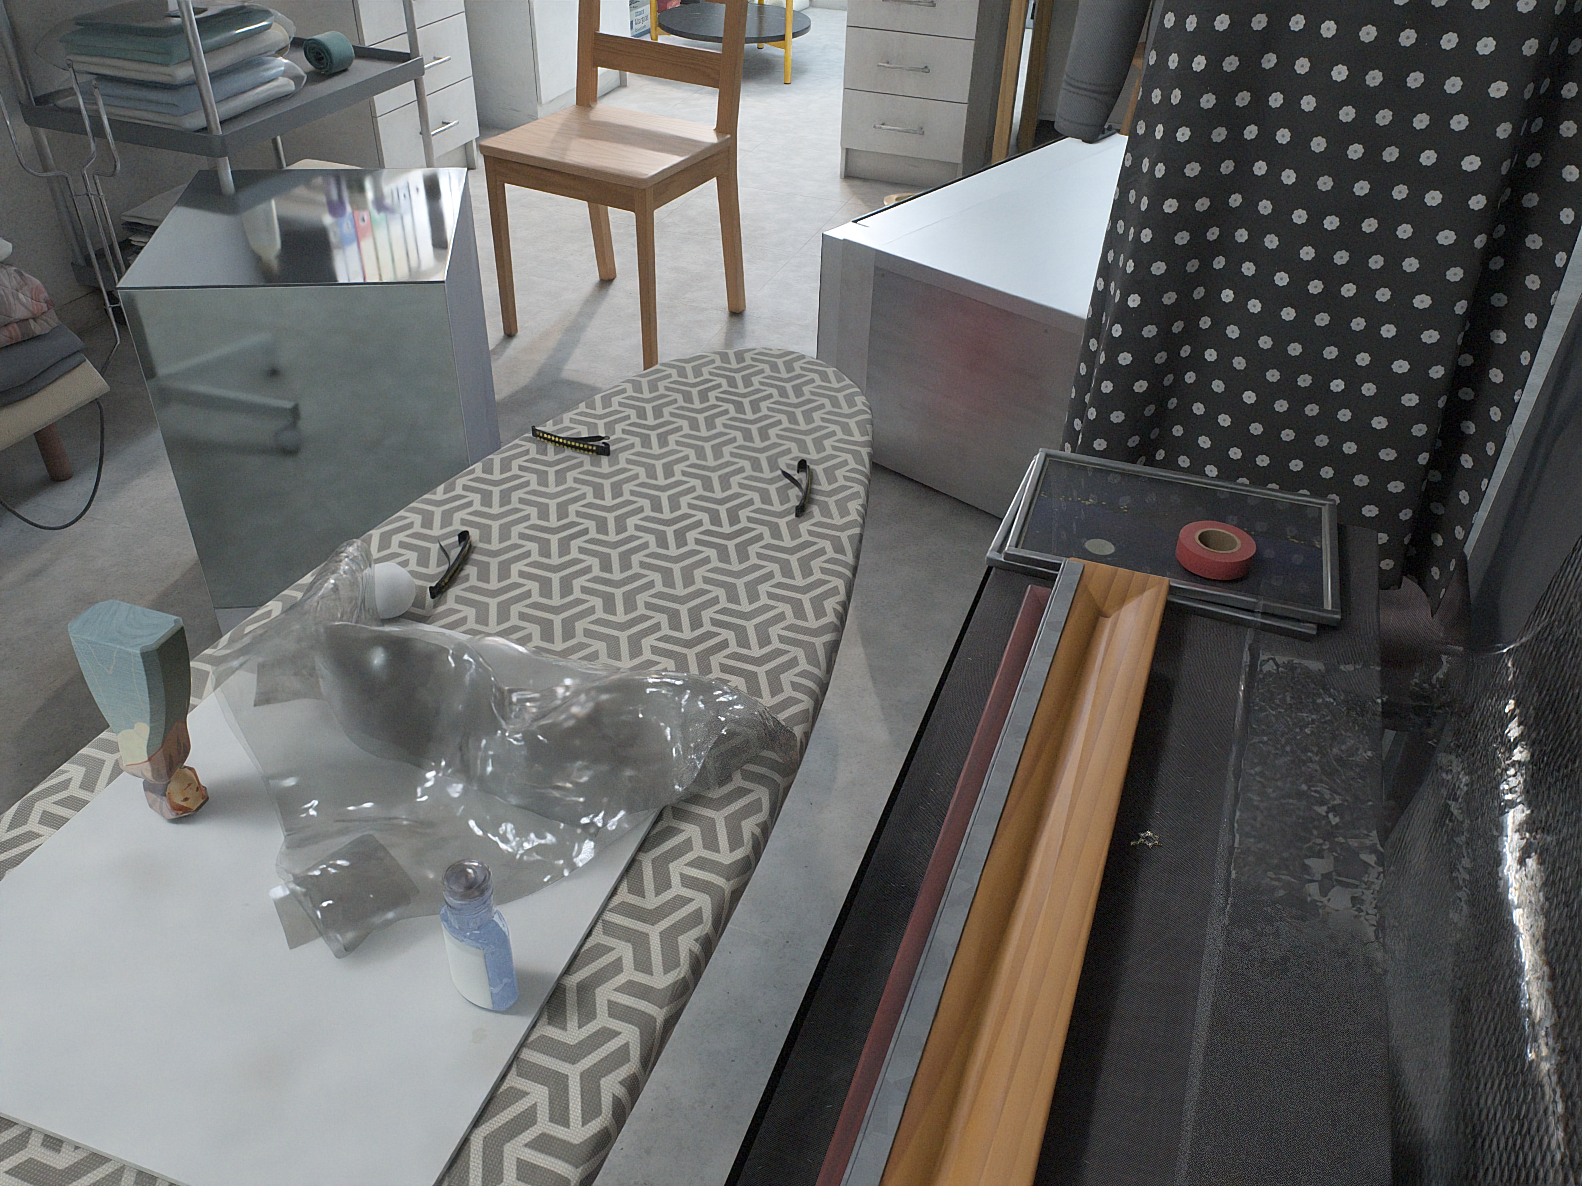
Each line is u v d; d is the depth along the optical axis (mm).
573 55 4475
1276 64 1178
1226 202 1258
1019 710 881
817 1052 709
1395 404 1285
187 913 601
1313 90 1172
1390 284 1232
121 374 2884
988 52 3959
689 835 655
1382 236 1213
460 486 922
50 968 575
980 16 3742
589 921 603
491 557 851
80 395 2307
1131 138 1284
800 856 1778
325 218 1999
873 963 758
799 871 1756
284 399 1892
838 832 1816
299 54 3236
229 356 1842
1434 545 1411
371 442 1952
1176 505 1155
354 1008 561
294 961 581
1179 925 788
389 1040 549
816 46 5539
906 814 858
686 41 5543
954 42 3773
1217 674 988
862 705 2040
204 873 621
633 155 2800
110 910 601
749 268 3501
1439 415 1283
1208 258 1292
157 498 2473
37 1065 536
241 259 1856
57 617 2165
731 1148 1427
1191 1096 694
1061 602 985
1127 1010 737
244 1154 507
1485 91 1116
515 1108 530
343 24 3433
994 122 4302
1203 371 1365
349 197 2079
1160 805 871
